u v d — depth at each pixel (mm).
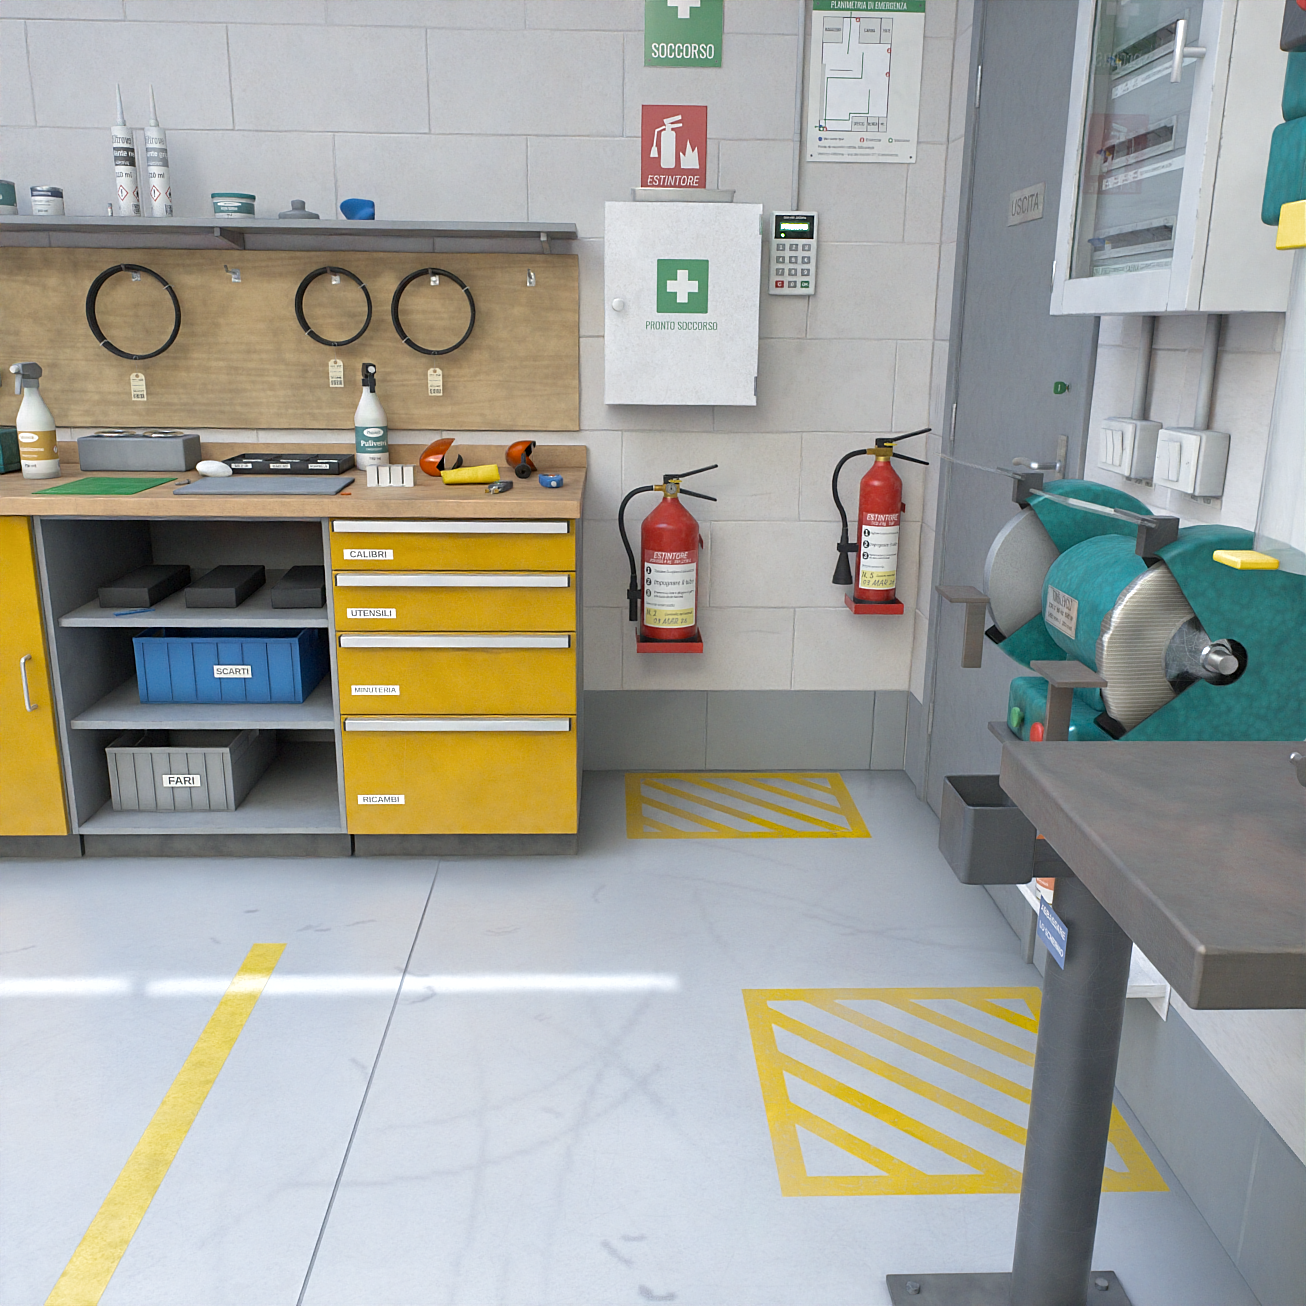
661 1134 1973
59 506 2652
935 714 3283
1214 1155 1762
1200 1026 1805
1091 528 1383
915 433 3269
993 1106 2054
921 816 3284
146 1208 1794
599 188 3165
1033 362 2527
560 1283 1662
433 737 2857
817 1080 2119
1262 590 1052
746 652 3514
